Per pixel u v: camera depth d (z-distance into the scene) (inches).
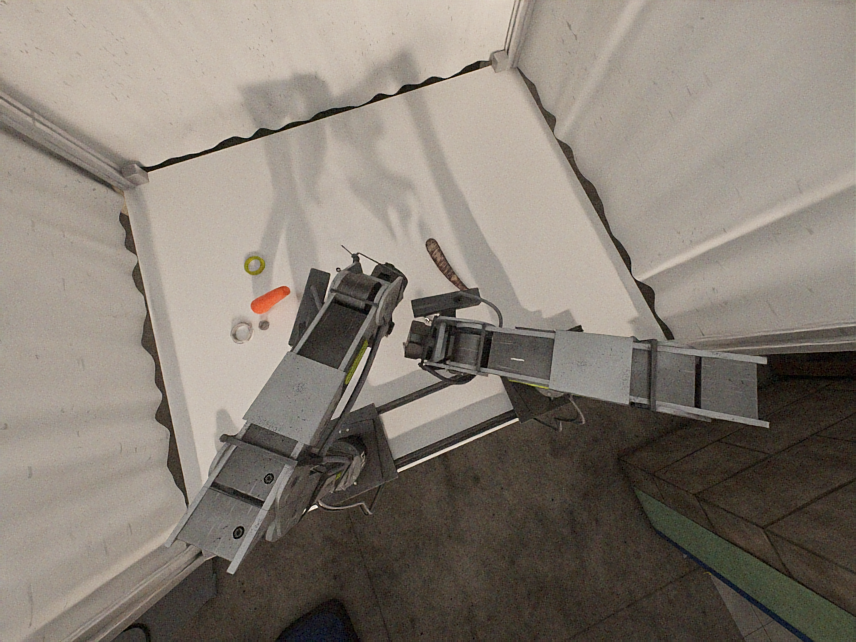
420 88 35.07
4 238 21.09
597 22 25.39
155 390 27.32
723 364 9.71
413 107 34.52
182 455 26.60
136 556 21.20
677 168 22.94
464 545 54.41
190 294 29.62
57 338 22.15
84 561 18.51
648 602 53.00
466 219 31.69
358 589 52.82
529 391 26.52
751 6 16.60
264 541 54.16
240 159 32.82
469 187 32.48
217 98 28.59
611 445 58.26
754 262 20.81
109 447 22.08
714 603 53.11
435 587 53.02
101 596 19.00
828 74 14.70
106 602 19.14
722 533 38.85
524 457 57.60
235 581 52.86
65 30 21.40
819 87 15.13
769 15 16.04
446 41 31.63
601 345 11.39
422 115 34.31
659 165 24.28
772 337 19.31
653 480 49.05
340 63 29.81
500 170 32.96
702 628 52.33
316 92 31.92
